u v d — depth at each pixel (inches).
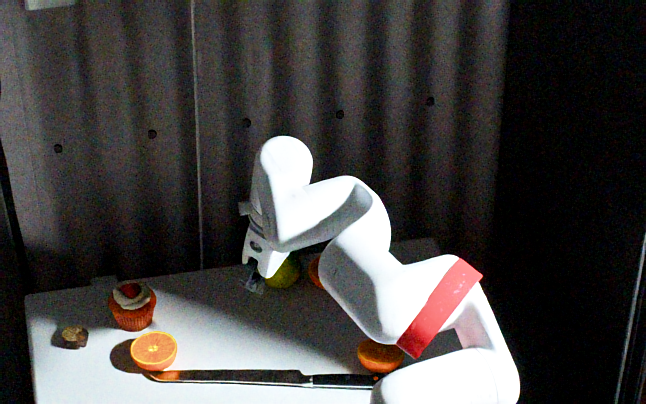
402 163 96.91
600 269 79.80
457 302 64.28
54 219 93.79
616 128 74.53
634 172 72.88
